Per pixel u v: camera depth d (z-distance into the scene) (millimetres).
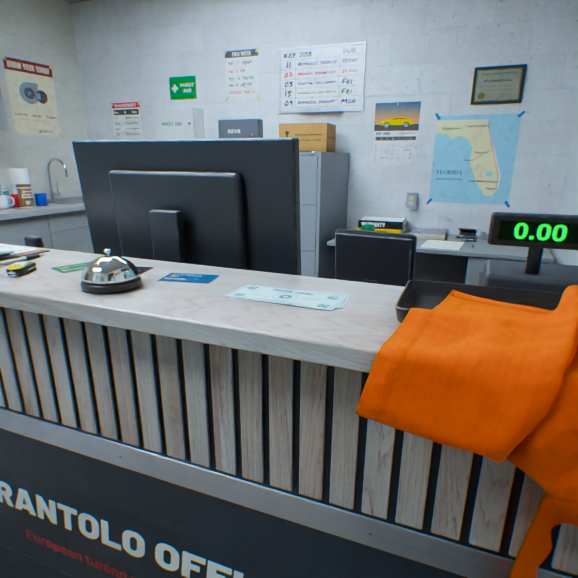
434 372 437
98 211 1068
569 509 434
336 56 3108
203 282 708
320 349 486
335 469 592
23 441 864
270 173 868
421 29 2876
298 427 603
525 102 2779
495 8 2700
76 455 812
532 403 399
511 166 2906
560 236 719
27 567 1000
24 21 3448
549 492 430
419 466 543
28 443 859
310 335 500
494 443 413
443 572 582
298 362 573
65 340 731
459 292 614
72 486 845
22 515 947
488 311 562
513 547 527
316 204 2832
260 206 901
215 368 620
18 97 3479
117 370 696
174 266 814
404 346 461
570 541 498
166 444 704
